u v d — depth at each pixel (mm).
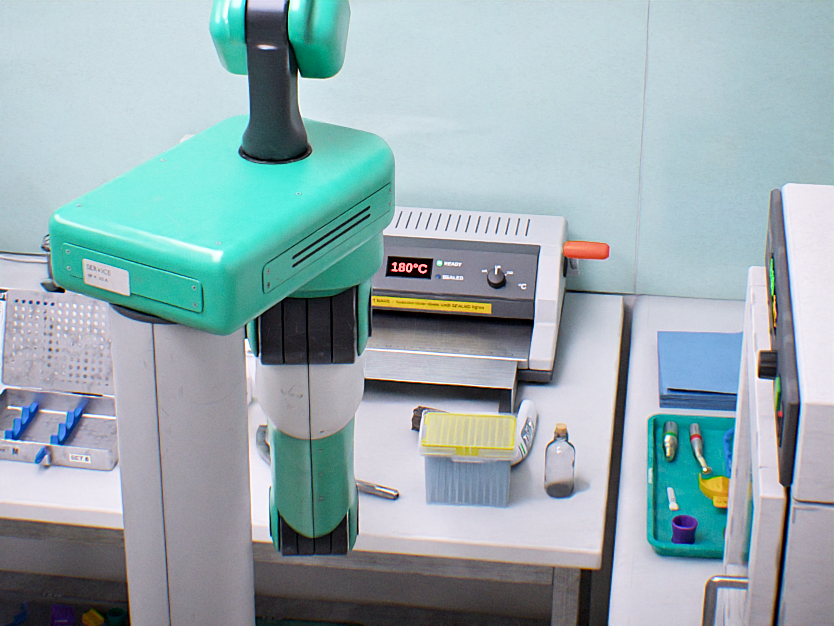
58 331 2741
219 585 1764
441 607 3408
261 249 1629
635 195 3053
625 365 3175
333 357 1880
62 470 2608
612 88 2991
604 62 2977
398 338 2872
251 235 1630
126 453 1726
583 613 3279
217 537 1744
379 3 2992
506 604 3386
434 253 2922
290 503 2131
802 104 2958
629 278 3109
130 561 1777
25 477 2590
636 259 3095
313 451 2022
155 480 1713
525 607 3383
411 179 3096
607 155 3034
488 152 3060
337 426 1979
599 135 3024
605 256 2834
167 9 3045
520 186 3075
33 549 3486
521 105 3023
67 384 2739
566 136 3032
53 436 2642
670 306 3079
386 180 1794
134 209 1676
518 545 2453
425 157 3079
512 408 2749
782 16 2910
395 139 3074
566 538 2464
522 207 3088
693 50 2950
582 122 3019
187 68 3078
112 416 2738
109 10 3059
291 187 1723
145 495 1725
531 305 2876
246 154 1793
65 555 3480
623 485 2592
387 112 3059
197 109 3103
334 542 2189
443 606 3406
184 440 1695
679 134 3004
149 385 1677
